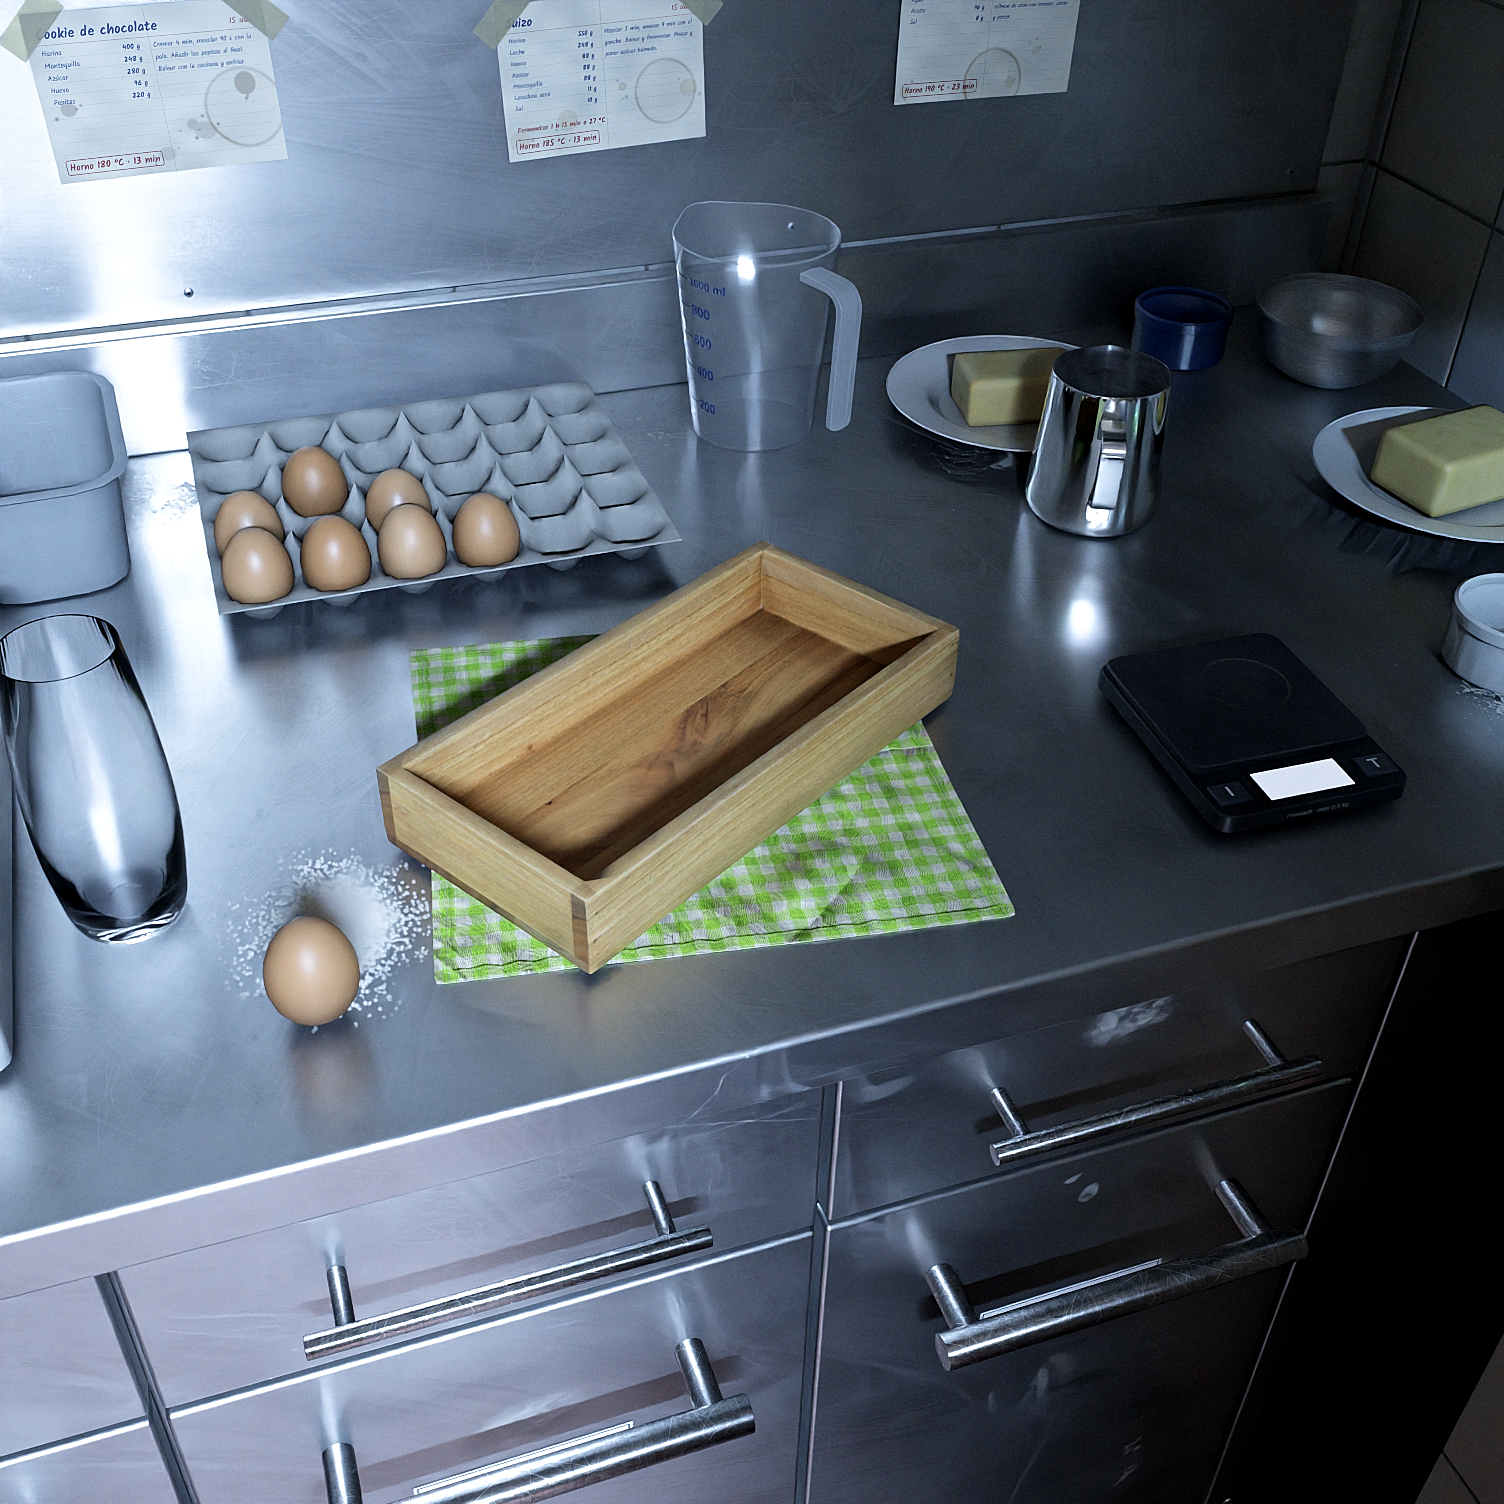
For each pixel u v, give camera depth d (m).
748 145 1.245
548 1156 0.770
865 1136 0.895
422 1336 0.878
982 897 0.858
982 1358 0.957
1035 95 1.299
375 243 1.196
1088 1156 0.982
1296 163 1.416
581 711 0.946
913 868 0.874
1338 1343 1.255
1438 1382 1.365
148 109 1.094
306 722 0.965
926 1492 1.173
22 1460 0.822
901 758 0.947
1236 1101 0.999
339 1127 0.734
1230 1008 0.938
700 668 0.994
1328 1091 1.028
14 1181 0.709
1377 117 1.419
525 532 1.095
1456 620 1.015
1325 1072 1.014
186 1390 0.831
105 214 1.125
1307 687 0.974
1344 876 0.877
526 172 1.202
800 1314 0.979
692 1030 0.783
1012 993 0.813
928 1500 1.182
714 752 0.930
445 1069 0.762
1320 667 1.029
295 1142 0.727
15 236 1.114
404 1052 0.769
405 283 1.221
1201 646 1.005
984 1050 0.884
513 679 1.001
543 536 1.106
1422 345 1.422
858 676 0.991
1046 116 1.312
